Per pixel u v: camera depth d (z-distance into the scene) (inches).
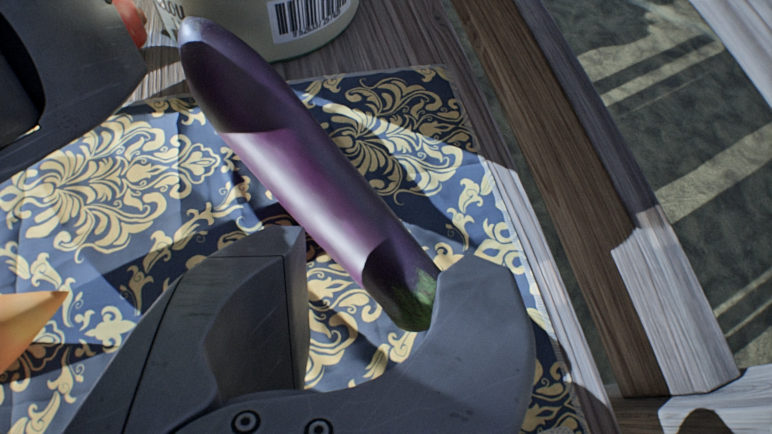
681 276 9.80
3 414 6.52
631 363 11.12
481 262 5.05
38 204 8.33
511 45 14.43
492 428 2.68
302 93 10.29
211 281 3.94
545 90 13.00
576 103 11.95
